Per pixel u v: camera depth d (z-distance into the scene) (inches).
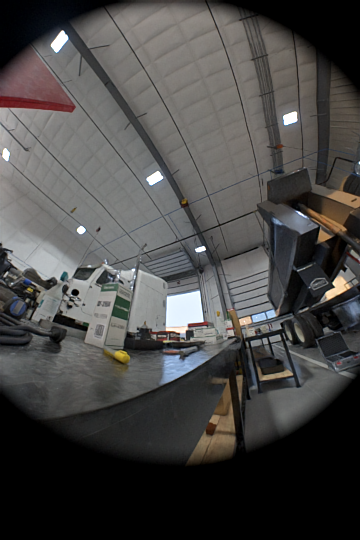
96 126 149.94
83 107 130.76
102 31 57.99
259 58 81.28
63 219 307.30
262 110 138.19
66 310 71.44
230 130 171.22
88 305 88.01
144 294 146.46
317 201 92.48
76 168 207.46
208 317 283.85
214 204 268.83
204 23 57.71
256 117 148.62
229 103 138.41
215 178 231.61
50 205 265.91
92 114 141.91
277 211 110.35
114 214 299.51
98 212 297.22
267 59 78.04
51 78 8.73
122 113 148.80
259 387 37.42
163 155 208.16
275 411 19.41
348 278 142.08
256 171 211.48
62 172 207.81
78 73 92.30
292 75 86.01
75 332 13.56
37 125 129.81
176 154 207.43
